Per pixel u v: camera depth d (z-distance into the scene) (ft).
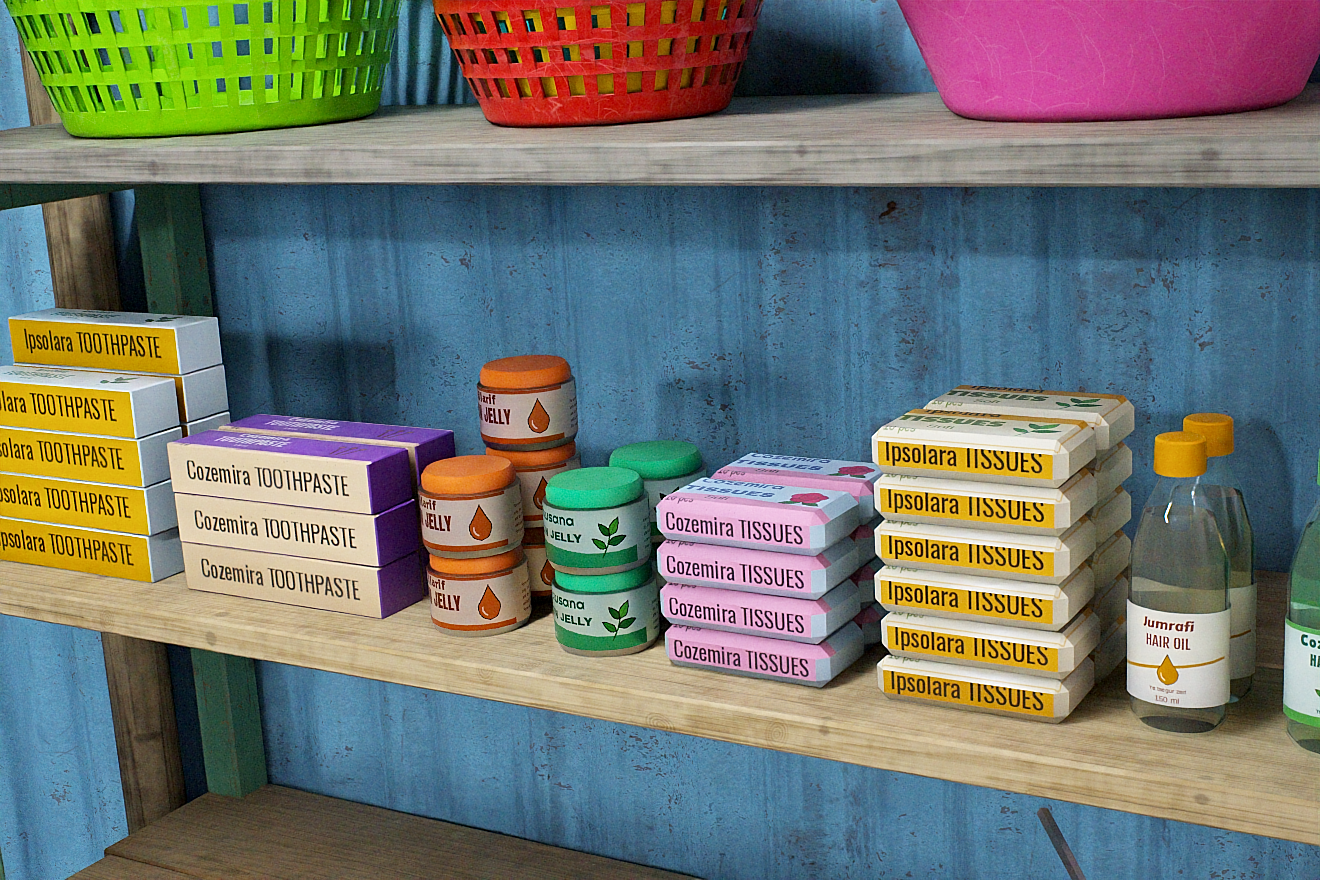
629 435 4.591
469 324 4.771
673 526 3.377
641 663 3.490
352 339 4.944
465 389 4.821
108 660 5.447
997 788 3.025
